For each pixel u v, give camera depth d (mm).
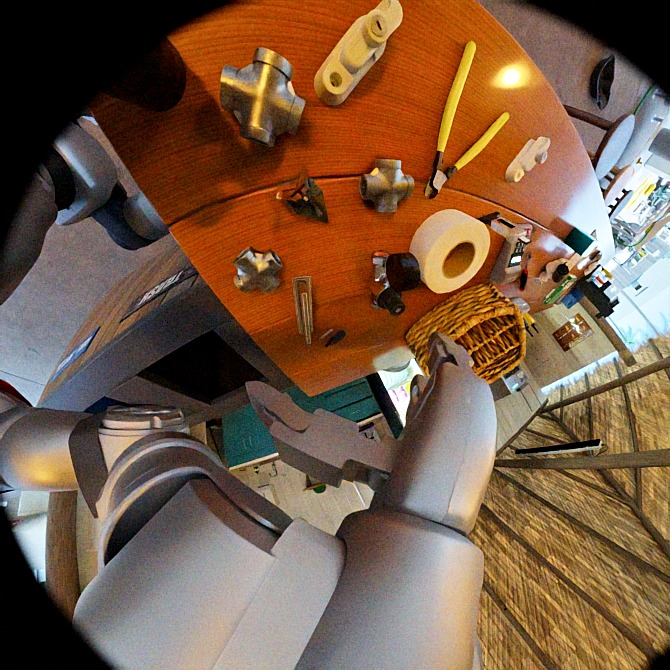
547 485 1600
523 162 105
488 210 197
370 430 2173
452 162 118
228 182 70
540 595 529
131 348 147
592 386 1994
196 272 214
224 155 50
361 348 468
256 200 99
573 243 291
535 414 2846
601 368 1863
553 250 353
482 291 378
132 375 178
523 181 142
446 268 286
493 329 404
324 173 104
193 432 1425
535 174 128
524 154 97
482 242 211
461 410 58
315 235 167
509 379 2323
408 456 52
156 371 272
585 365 1900
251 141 52
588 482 1165
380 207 147
